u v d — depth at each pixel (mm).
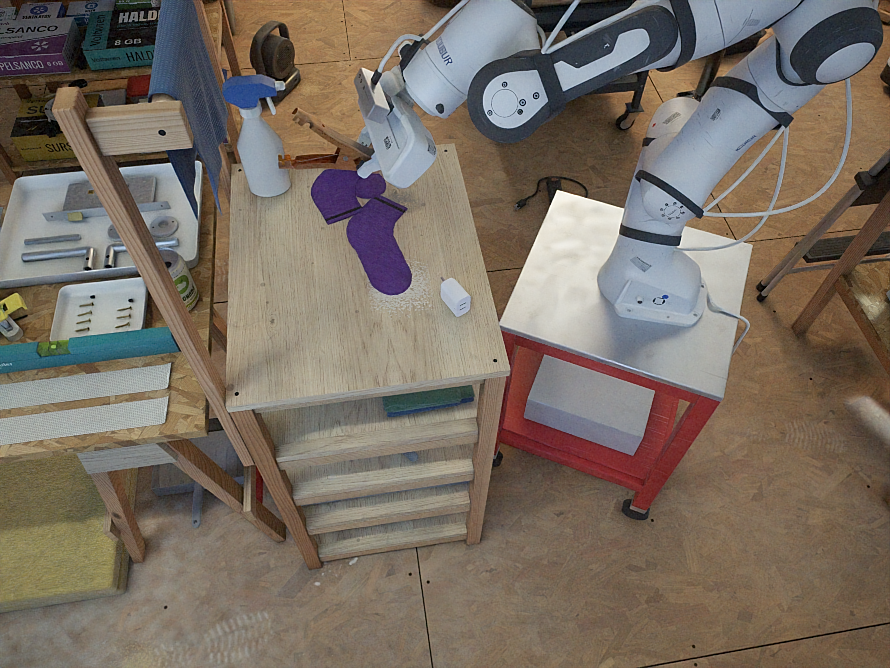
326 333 1141
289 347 1124
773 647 1682
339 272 1215
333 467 1435
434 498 1589
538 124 863
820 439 2004
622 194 2564
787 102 998
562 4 2359
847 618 1723
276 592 1734
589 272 1471
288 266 1221
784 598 1748
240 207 1301
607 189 2578
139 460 1302
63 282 1268
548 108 850
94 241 1323
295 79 2870
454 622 1701
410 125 943
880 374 2134
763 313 2261
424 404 1284
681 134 1093
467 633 1687
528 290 1440
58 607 1705
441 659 1653
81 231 1337
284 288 1193
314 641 1671
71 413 1115
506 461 1947
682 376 1327
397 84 1013
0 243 1286
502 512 1863
